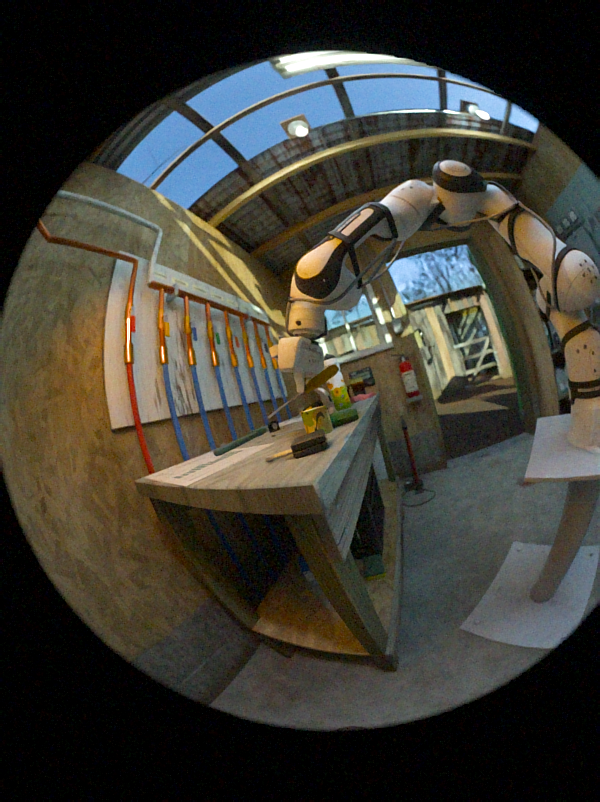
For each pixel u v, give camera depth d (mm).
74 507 141
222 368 830
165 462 476
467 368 7050
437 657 185
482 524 777
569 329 216
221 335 866
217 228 1059
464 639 214
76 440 213
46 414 130
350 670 220
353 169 908
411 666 183
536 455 286
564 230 558
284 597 448
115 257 302
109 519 229
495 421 2086
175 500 235
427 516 1073
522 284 1059
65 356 201
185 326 613
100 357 322
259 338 1088
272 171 771
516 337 1321
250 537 609
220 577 340
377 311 1664
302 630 301
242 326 972
